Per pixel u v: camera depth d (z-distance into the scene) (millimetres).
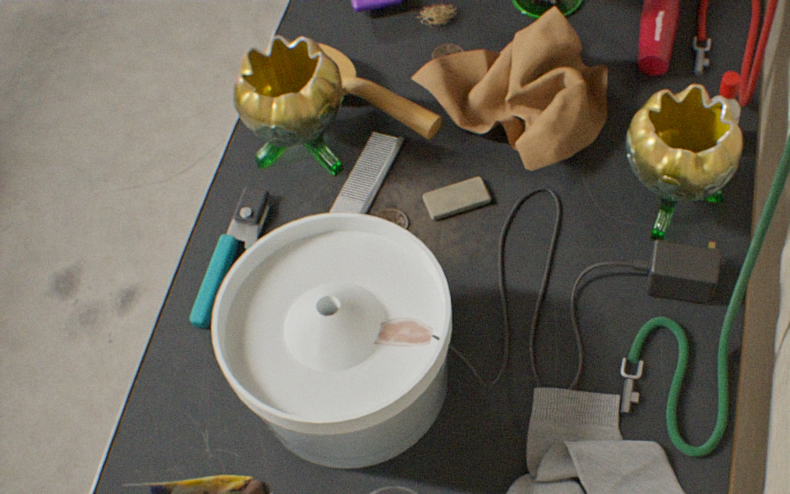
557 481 896
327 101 967
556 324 973
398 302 864
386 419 814
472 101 1079
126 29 2248
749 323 1210
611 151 1071
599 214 1033
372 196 1042
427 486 898
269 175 1062
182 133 2093
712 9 1173
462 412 931
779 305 1010
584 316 977
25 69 2199
